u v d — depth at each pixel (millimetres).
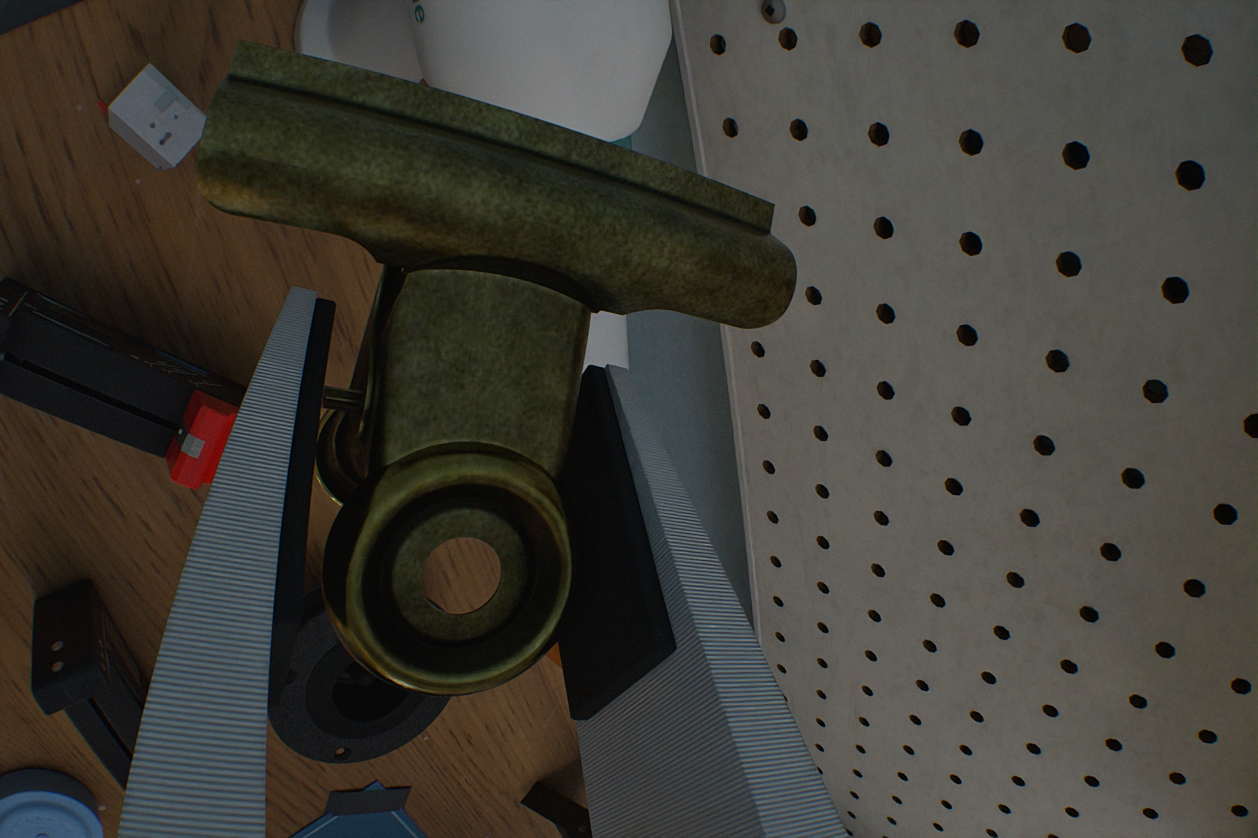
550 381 60
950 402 183
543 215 51
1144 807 180
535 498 58
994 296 157
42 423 206
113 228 203
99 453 223
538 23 126
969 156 144
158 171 207
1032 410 163
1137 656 164
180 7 190
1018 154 134
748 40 173
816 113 170
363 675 291
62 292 198
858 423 216
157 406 197
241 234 235
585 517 66
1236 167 97
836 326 204
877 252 179
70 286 199
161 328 226
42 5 222
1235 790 147
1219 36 87
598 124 148
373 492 52
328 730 281
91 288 205
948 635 226
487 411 57
